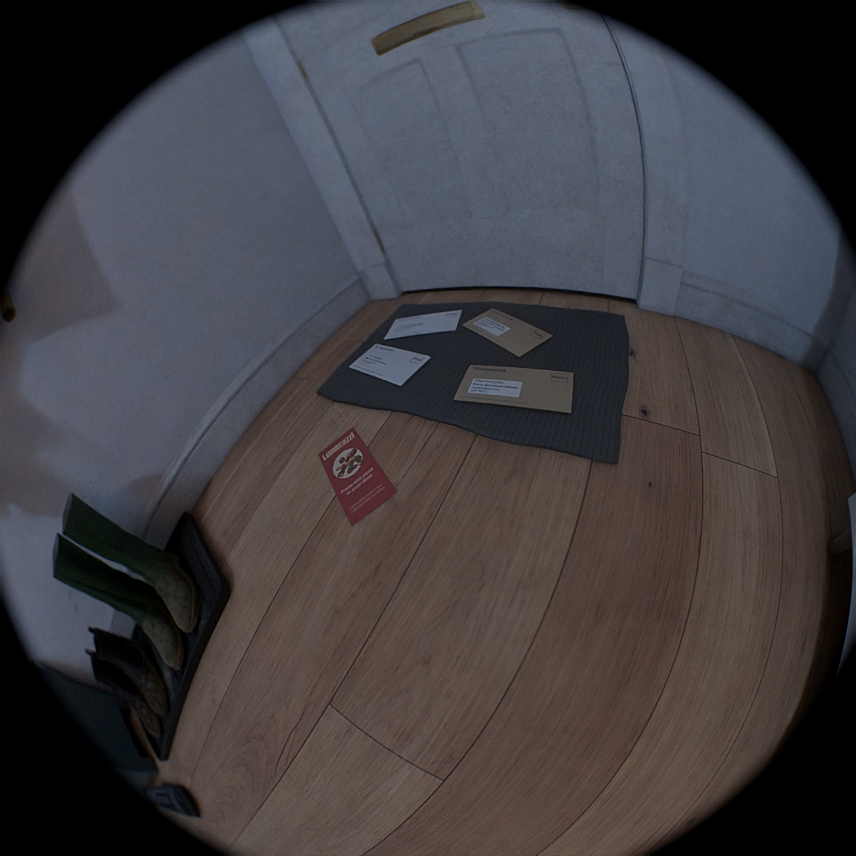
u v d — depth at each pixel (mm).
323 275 817
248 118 262
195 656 298
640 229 395
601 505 329
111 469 361
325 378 733
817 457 167
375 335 776
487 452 435
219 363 609
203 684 275
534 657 245
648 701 157
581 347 509
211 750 167
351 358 732
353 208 668
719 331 426
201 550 482
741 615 156
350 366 696
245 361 682
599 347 492
